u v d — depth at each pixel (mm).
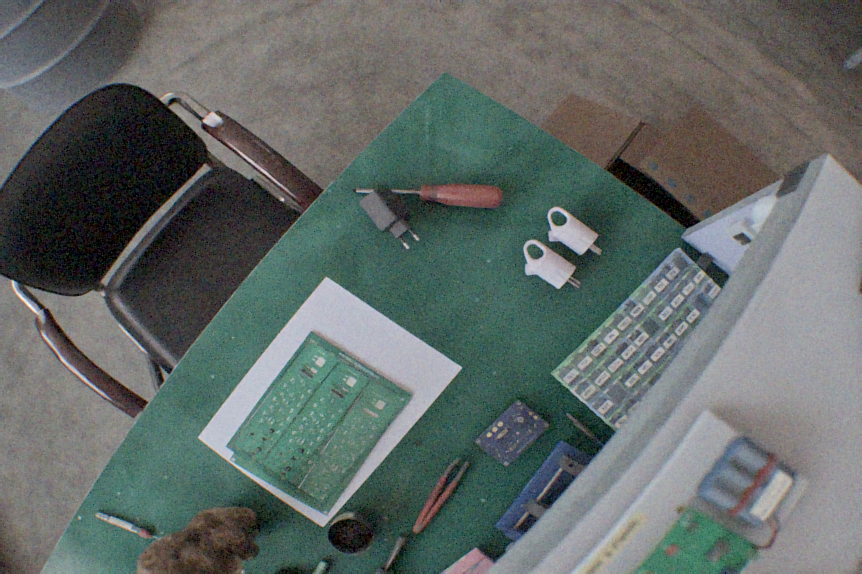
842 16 1655
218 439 679
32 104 1520
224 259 1084
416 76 1584
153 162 913
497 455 669
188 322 1065
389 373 690
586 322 697
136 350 1488
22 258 778
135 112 790
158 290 1075
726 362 359
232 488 672
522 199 716
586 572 332
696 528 308
